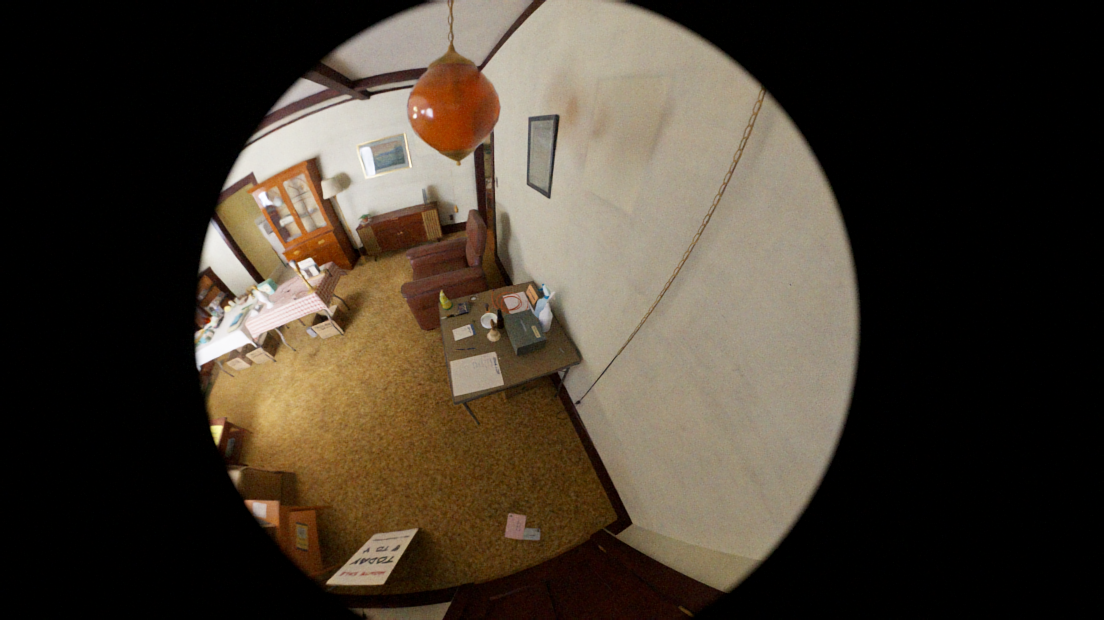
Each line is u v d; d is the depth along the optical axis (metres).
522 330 1.164
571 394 1.498
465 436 1.460
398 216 2.537
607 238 0.734
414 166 2.396
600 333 0.960
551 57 0.524
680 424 0.568
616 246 0.702
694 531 0.465
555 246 1.156
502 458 1.376
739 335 0.349
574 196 0.836
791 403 0.224
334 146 1.585
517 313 1.245
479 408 1.617
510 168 1.447
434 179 2.690
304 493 0.852
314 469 1.015
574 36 0.367
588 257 0.890
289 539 0.396
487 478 1.266
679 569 0.370
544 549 0.944
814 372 0.178
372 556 0.594
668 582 0.329
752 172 0.214
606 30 0.269
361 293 2.420
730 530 0.317
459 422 1.524
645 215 0.532
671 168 0.387
